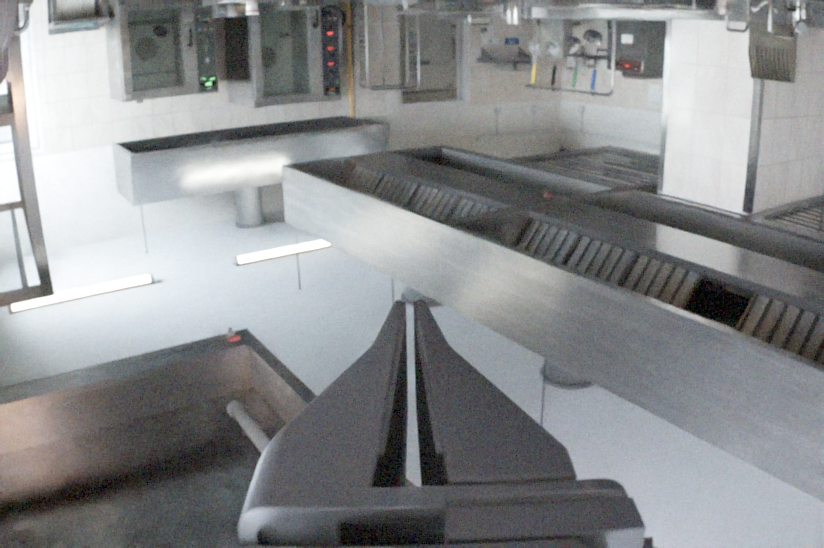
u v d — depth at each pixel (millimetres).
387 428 122
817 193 4234
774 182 3853
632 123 9004
